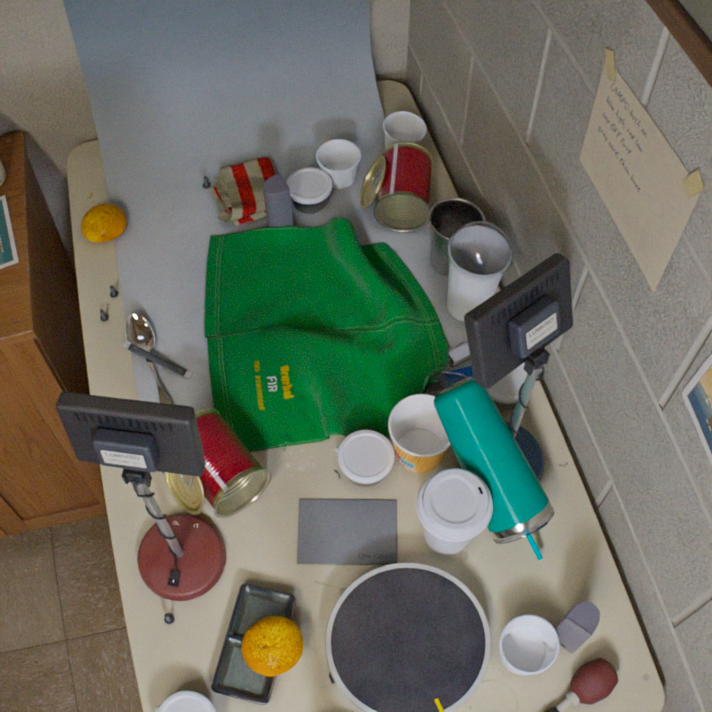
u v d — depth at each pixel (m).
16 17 1.269
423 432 1.202
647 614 1.073
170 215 1.407
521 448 1.177
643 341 0.936
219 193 1.421
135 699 1.710
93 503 1.805
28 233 1.340
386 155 1.386
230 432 1.130
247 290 1.327
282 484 1.167
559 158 1.040
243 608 1.066
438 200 1.428
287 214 1.348
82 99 1.454
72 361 1.558
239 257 1.360
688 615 0.960
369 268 1.293
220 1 1.336
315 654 1.049
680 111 0.748
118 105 1.427
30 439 1.520
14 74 1.361
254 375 1.250
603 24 0.841
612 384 1.043
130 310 1.310
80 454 0.877
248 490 1.156
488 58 1.184
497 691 1.025
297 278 1.339
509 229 1.279
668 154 0.786
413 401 1.153
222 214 1.393
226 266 1.350
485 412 1.058
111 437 0.821
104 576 1.849
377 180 1.372
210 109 1.465
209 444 1.102
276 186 1.306
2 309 1.251
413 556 1.117
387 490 1.164
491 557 1.116
